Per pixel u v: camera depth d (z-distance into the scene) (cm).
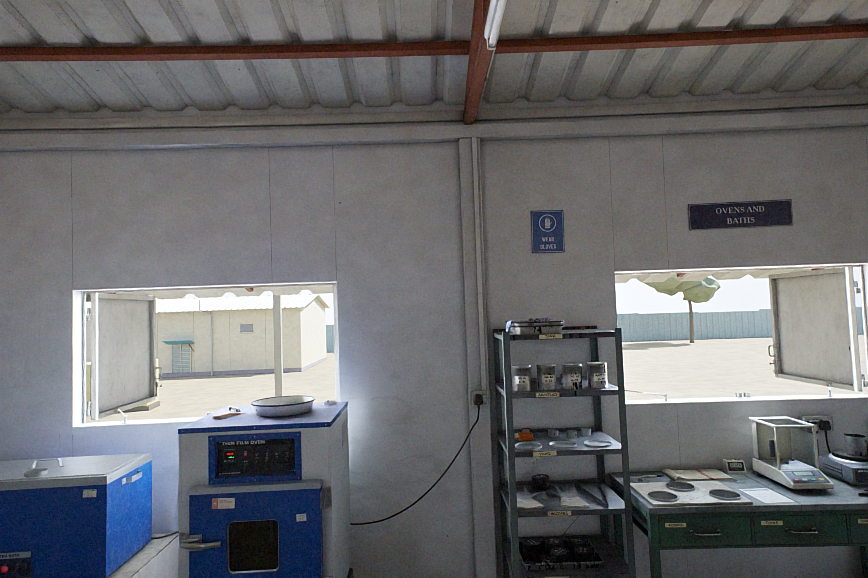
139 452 333.3
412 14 274.6
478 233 333.0
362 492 334.4
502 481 334.2
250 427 263.3
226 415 286.1
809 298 397.5
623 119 339.2
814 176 347.5
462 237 340.2
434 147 344.5
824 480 295.1
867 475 302.2
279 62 304.1
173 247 339.1
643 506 282.9
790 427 303.9
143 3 263.8
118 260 338.2
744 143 347.8
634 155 346.4
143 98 335.0
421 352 338.7
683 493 292.2
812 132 348.7
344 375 337.3
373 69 311.9
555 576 288.4
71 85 318.8
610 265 343.0
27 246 337.8
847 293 360.6
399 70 317.5
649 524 278.7
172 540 309.8
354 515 333.7
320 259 340.3
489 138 340.3
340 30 286.9
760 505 277.2
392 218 342.1
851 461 310.6
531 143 345.7
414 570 332.8
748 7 284.8
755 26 293.9
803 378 401.9
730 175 346.7
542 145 345.7
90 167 340.5
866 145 348.9
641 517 301.3
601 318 341.4
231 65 305.3
